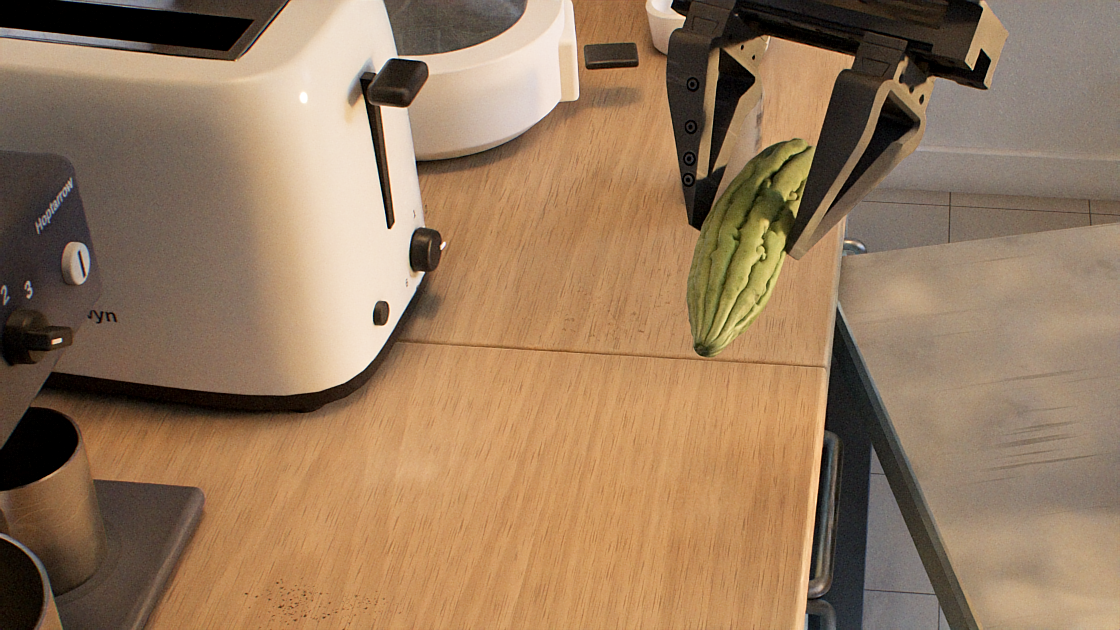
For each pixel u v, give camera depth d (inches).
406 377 40.86
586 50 49.24
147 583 35.04
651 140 48.49
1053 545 41.17
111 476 38.26
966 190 112.70
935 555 42.15
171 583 35.93
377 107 38.51
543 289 43.41
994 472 43.01
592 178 47.06
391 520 37.36
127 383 39.57
